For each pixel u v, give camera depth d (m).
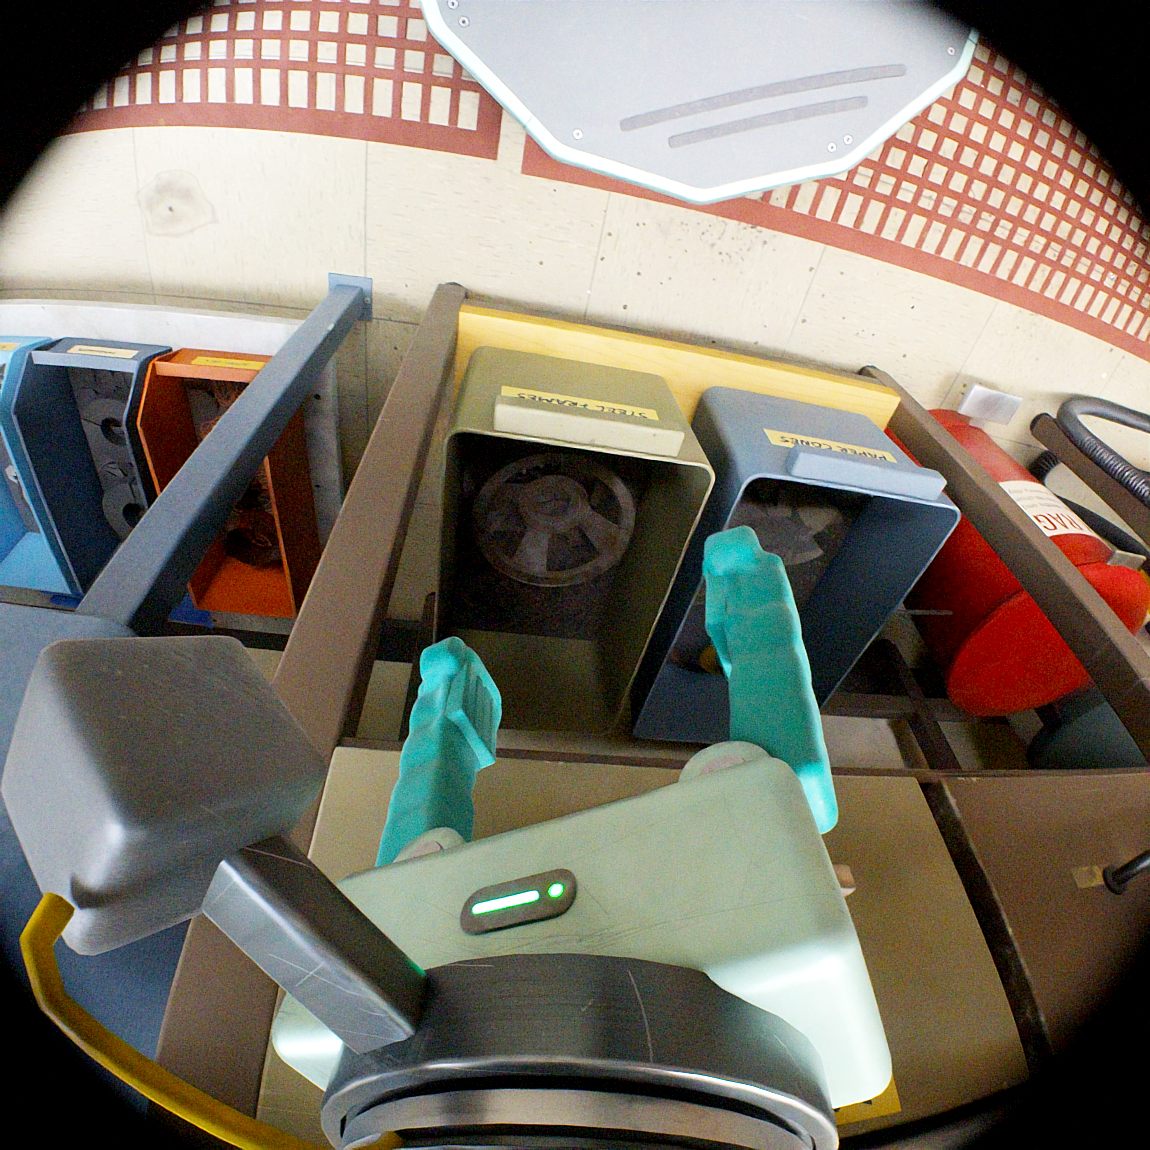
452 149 0.671
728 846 0.078
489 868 0.093
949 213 0.730
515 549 0.852
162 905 0.053
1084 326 0.832
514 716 0.875
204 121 0.620
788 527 0.806
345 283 0.767
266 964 0.060
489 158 0.680
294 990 0.061
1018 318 0.829
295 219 0.711
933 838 0.270
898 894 0.246
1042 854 0.272
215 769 0.053
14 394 0.575
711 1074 0.055
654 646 0.825
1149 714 0.417
